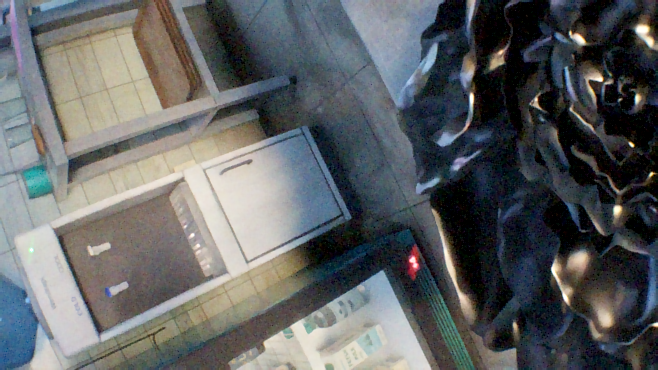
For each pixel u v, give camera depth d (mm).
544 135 126
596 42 108
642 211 108
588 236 154
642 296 134
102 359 1357
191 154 1702
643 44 96
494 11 157
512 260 187
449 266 226
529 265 185
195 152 1712
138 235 1314
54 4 4322
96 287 1214
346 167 1563
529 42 127
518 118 152
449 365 1280
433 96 206
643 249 109
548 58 122
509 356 1285
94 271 1224
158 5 1442
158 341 1464
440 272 1394
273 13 1575
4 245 1292
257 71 1768
